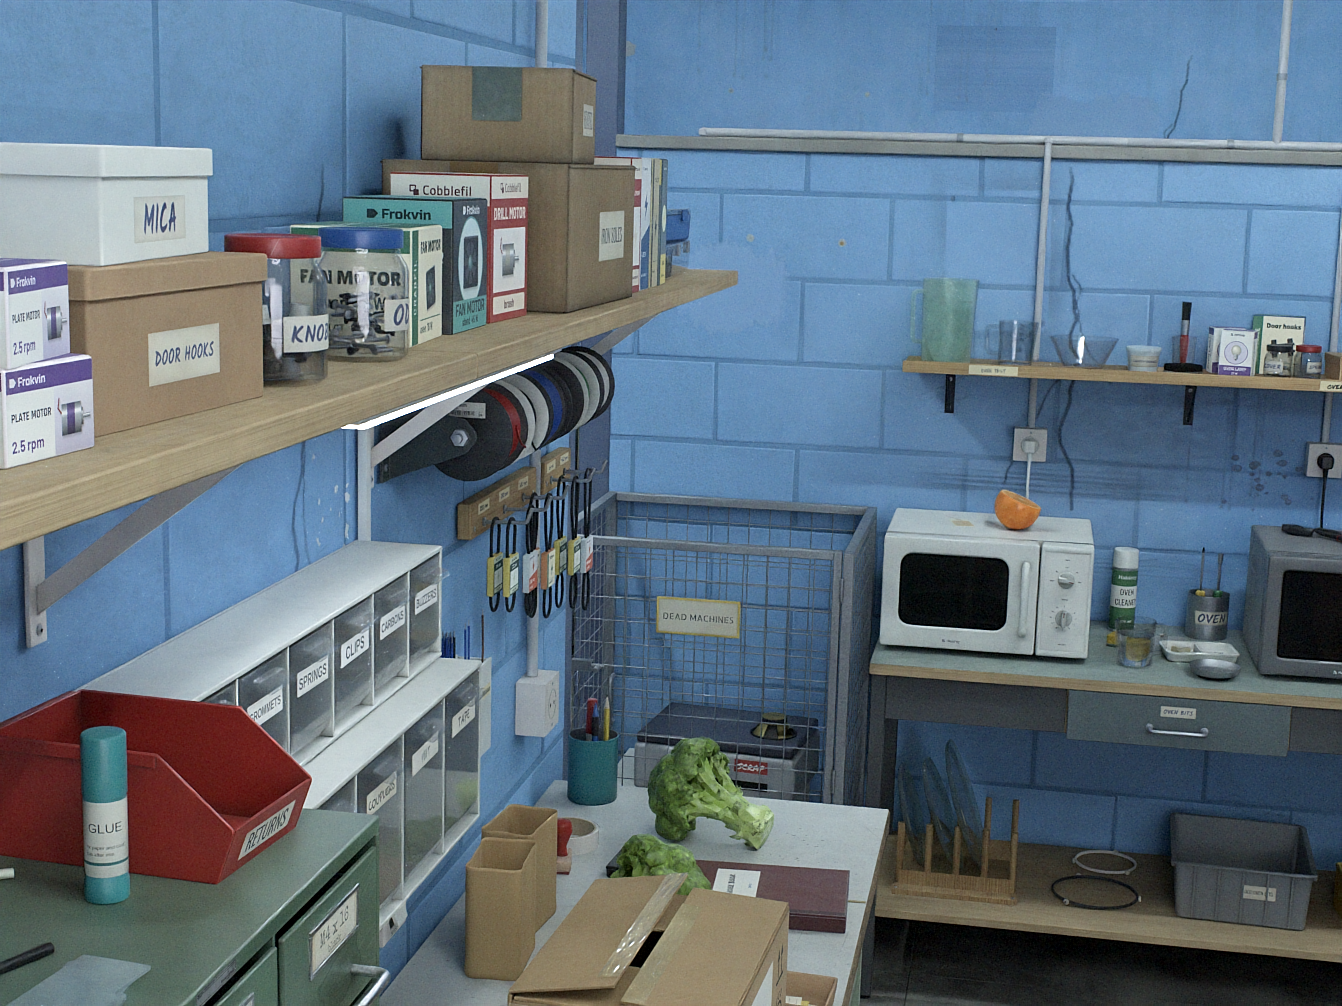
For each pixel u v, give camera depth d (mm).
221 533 1599
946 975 4277
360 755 1590
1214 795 4458
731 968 1798
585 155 1945
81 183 951
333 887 1152
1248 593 4207
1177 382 4115
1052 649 4027
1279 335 4188
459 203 1566
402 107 1983
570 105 1831
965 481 4449
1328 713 3851
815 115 6928
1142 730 3912
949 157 4330
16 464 863
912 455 4462
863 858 2527
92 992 960
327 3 1764
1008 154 4291
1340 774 4394
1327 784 4404
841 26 6857
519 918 2108
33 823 1131
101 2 1342
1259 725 3864
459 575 2286
